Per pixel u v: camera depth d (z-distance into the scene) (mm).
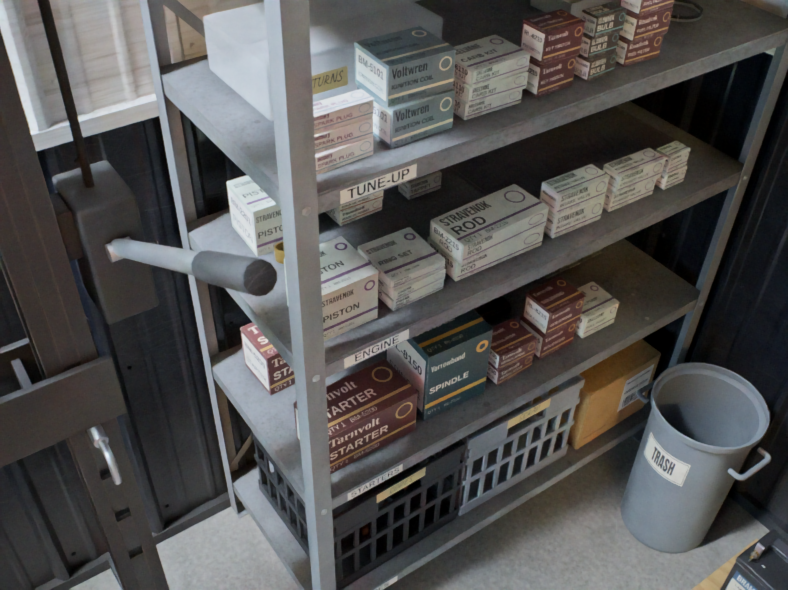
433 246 1400
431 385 1541
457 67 1150
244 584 1904
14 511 1678
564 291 1684
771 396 1899
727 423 1907
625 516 2028
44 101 1235
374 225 1496
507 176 1622
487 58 1153
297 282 1102
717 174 1646
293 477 1495
